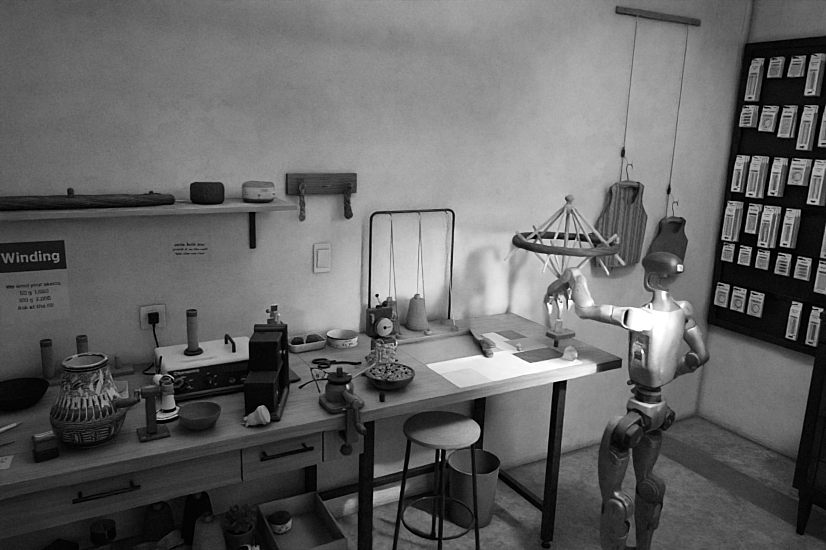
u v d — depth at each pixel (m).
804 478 2.873
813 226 3.406
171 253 2.352
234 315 2.518
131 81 2.176
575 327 3.455
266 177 2.468
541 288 3.278
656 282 2.406
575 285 2.473
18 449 1.740
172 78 2.236
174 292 2.387
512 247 3.131
